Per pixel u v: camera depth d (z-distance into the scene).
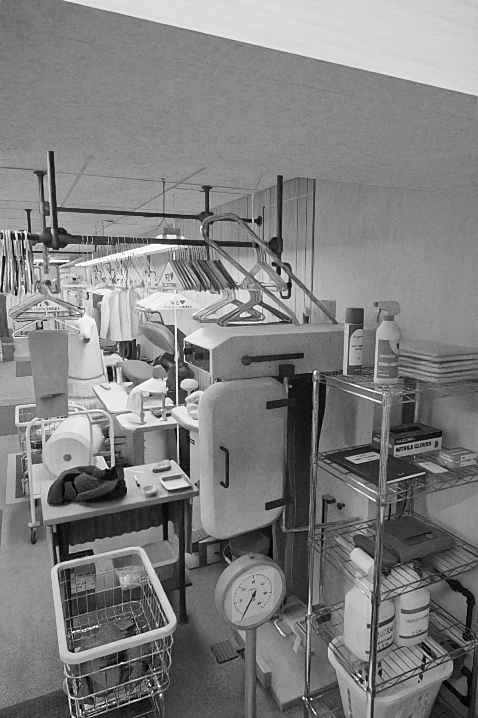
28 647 2.410
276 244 2.323
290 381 2.031
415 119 0.425
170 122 0.434
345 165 0.596
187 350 1.968
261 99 0.379
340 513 2.271
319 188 2.683
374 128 0.450
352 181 0.693
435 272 1.976
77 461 3.561
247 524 1.870
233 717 2.027
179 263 2.149
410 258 2.097
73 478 2.386
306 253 2.847
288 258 3.040
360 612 1.661
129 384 4.997
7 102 0.386
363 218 2.362
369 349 2.080
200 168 2.637
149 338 4.861
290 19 0.297
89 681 1.731
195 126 0.446
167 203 3.853
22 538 3.424
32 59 0.310
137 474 2.665
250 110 0.403
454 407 1.933
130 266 7.316
